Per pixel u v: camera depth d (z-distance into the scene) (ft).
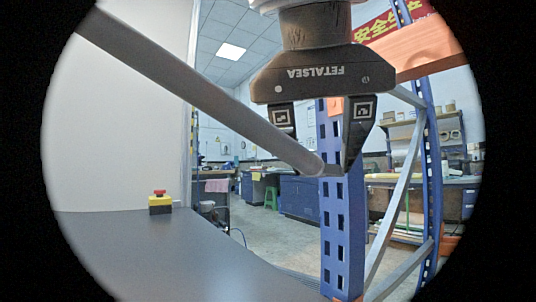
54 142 1.686
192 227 1.533
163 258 0.965
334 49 0.432
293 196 9.680
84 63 1.917
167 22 2.526
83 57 1.910
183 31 2.650
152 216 1.828
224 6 10.612
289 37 0.437
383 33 8.374
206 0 10.068
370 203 8.622
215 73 19.176
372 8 8.831
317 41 0.407
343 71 0.452
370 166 8.776
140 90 2.264
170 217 1.821
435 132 1.887
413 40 0.666
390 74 0.441
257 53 15.803
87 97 1.925
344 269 0.864
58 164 1.692
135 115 2.207
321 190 1.030
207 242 1.223
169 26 2.538
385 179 5.890
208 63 17.196
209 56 16.046
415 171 7.113
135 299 0.587
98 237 1.157
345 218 0.893
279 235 7.650
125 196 2.047
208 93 0.207
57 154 1.696
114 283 0.663
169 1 2.562
